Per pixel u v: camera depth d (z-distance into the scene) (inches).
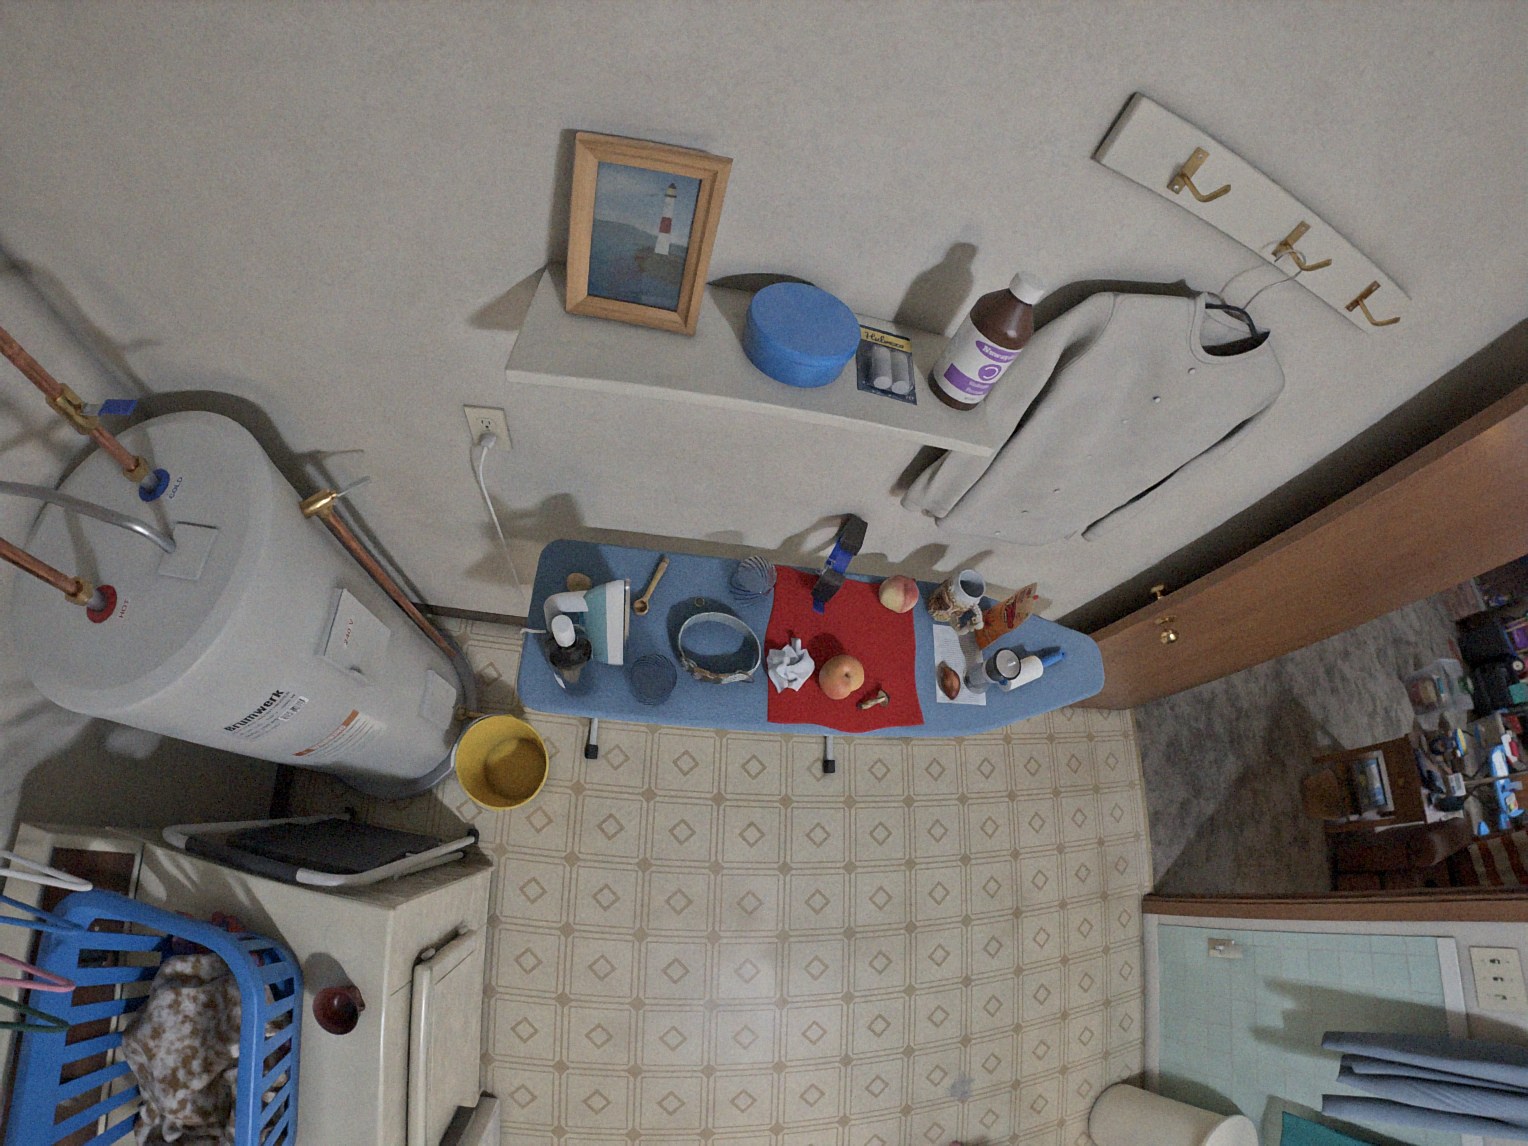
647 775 69.70
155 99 13.52
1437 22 9.02
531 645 40.85
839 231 23.07
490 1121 42.20
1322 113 13.42
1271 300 22.32
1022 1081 58.58
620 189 19.19
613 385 22.35
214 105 14.59
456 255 23.82
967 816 75.39
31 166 13.90
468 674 69.74
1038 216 21.13
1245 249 20.13
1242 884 77.85
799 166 20.27
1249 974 51.28
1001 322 21.10
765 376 23.98
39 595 19.80
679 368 23.20
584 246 20.82
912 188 20.78
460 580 60.96
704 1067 54.59
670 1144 49.14
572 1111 48.99
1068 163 18.58
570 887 61.60
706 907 63.85
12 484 16.84
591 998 56.06
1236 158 15.88
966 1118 55.35
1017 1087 58.10
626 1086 51.78
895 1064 58.09
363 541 52.58
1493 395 23.34
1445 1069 23.35
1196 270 21.92
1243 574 40.51
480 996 49.74
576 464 40.30
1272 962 48.79
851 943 64.86
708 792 70.34
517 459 39.73
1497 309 17.87
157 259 20.58
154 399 30.76
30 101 11.58
